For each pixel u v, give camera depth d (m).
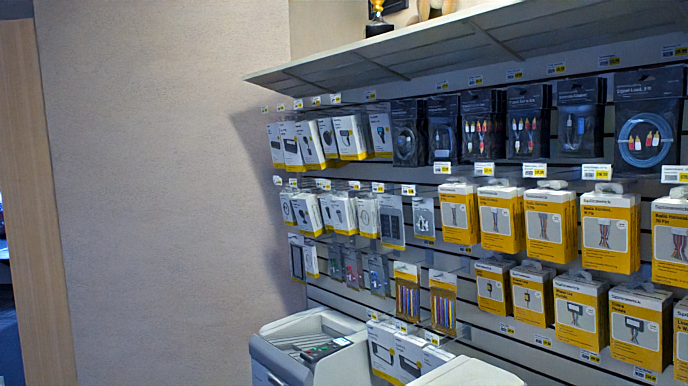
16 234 2.416
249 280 2.315
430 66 1.408
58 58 2.258
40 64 2.271
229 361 2.383
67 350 2.478
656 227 0.866
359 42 1.336
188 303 2.363
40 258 2.421
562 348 1.241
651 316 0.972
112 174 2.310
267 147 2.218
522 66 1.243
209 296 2.347
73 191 2.342
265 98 2.188
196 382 2.417
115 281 2.385
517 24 1.046
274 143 1.959
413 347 1.480
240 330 2.355
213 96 2.210
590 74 1.122
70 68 2.259
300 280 2.062
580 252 1.188
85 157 2.312
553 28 1.037
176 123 2.245
